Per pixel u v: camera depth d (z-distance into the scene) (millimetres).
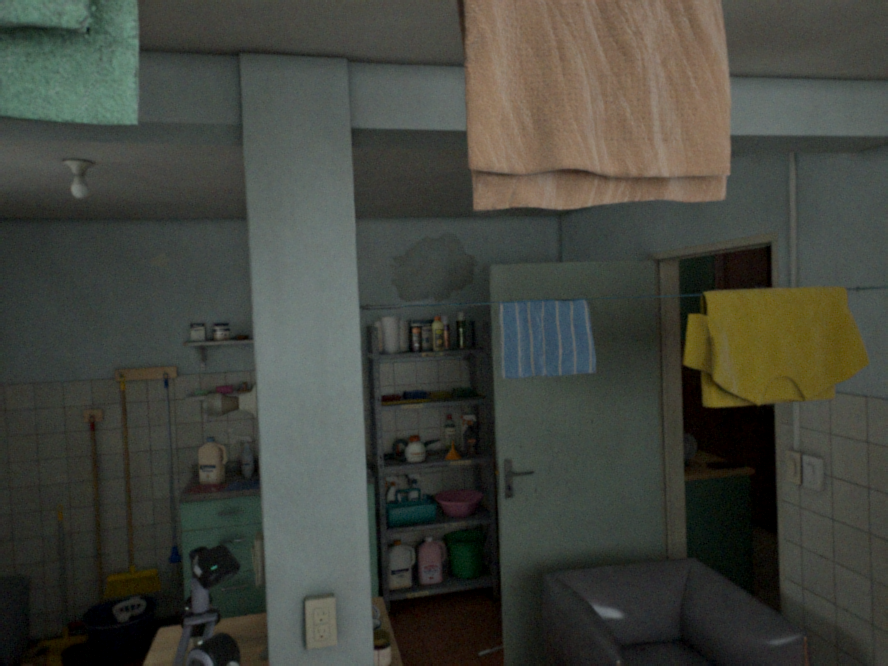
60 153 2407
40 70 328
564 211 4351
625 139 662
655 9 672
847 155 2212
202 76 1543
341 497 1618
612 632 2399
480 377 4469
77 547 3958
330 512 1613
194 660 993
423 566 4137
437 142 1792
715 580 2644
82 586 3970
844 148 2094
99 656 3599
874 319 2137
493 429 4500
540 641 3285
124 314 3976
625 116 663
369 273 4287
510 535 3229
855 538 2250
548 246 4551
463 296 4429
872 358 2152
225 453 3838
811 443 2415
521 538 3244
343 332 1606
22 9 296
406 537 4390
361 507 1629
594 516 3341
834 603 2355
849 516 2269
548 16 648
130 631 3612
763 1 1394
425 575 4140
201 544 3653
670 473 3489
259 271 1559
